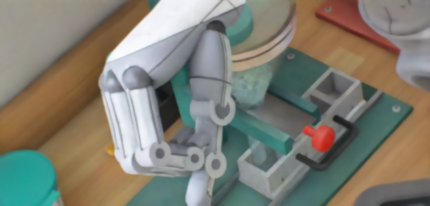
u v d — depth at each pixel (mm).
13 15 1331
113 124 768
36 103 1392
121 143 745
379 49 1447
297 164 1313
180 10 745
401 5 922
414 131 1346
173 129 1414
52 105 1416
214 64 741
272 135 1180
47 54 1403
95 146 1417
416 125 1352
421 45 992
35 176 1296
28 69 1389
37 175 1296
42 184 1286
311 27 1495
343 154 1331
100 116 1450
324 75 1364
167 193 1336
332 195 1296
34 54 1386
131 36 757
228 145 1371
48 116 1419
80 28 1430
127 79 723
